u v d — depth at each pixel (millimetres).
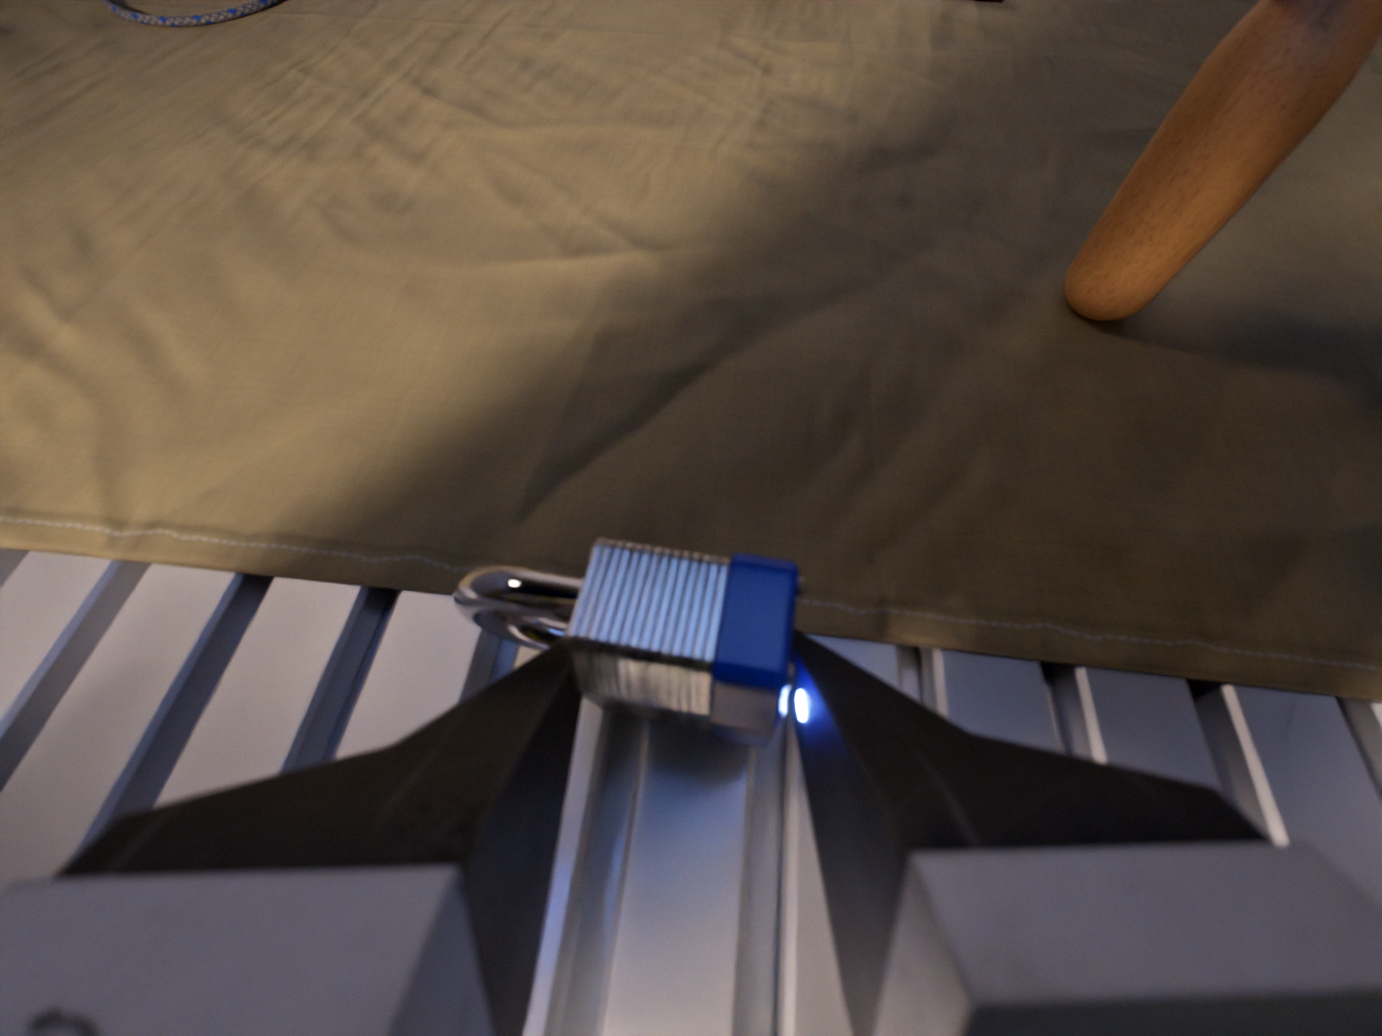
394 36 291
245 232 209
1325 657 131
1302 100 122
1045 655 131
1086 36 296
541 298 191
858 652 132
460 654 131
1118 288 170
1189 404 169
